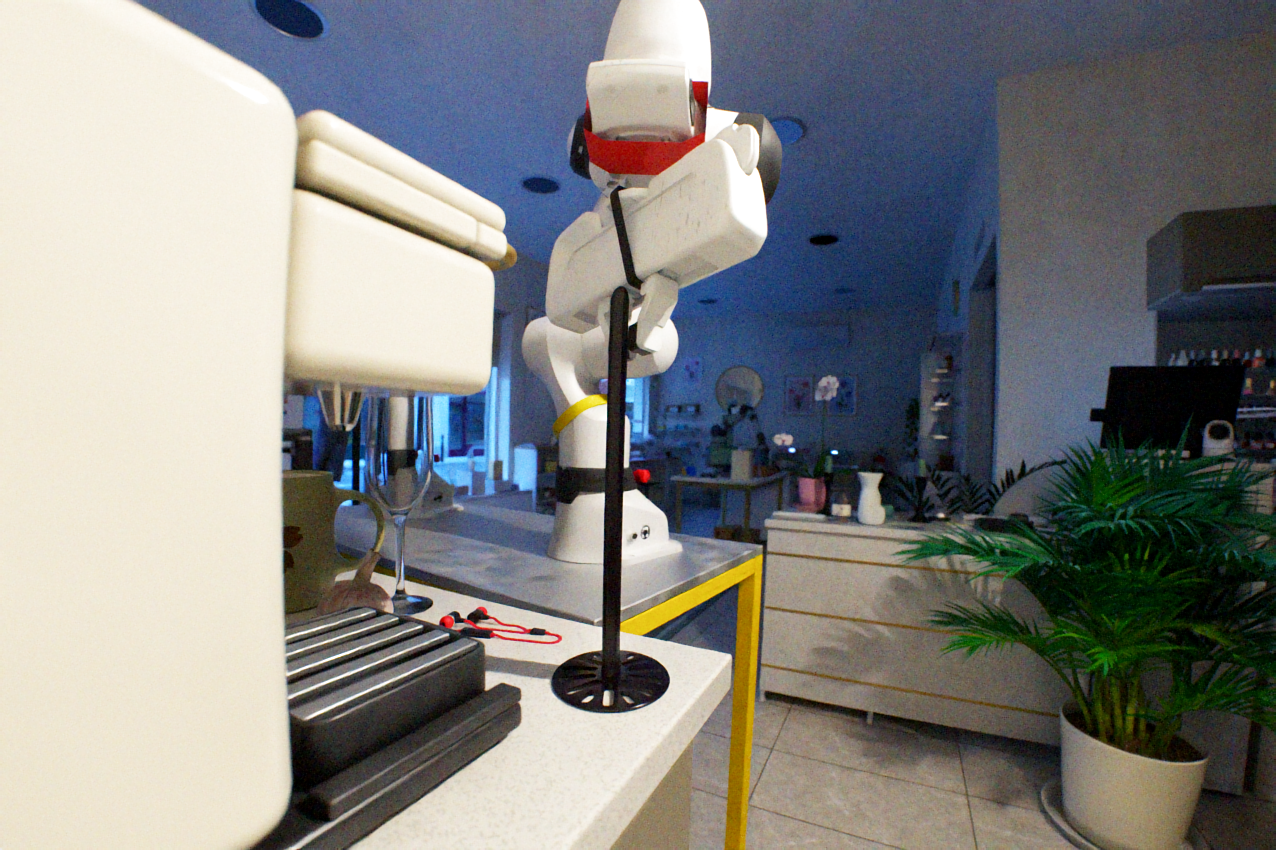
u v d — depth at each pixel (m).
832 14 2.070
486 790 0.222
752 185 0.294
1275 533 1.090
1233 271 1.773
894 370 6.865
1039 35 2.083
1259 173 1.951
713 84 2.580
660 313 0.335
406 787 0.198
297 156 0.169
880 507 1.844
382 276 0.195
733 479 3.960
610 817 0.223
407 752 0.202
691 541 0.936
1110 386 1.632
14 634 0.101
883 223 4.225
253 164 0.142
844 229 4.406
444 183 0.220
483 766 0.240
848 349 7.123
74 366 0.109
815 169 3.412
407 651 0.254
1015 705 1.612
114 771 0.116
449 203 0.225
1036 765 1.549
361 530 0.911
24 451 0.102
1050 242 2.304
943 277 5.523
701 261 0.322
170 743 0.127
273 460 0.155
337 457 2.987
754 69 2.449
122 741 0.118
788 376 7.473
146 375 0.122
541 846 0.191
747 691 0.898
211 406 0.136
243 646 0.145
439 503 1.149
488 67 2.465
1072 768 1.259
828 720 1.861
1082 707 1.296
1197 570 1.201
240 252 0.140
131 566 0.120
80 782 0.110
